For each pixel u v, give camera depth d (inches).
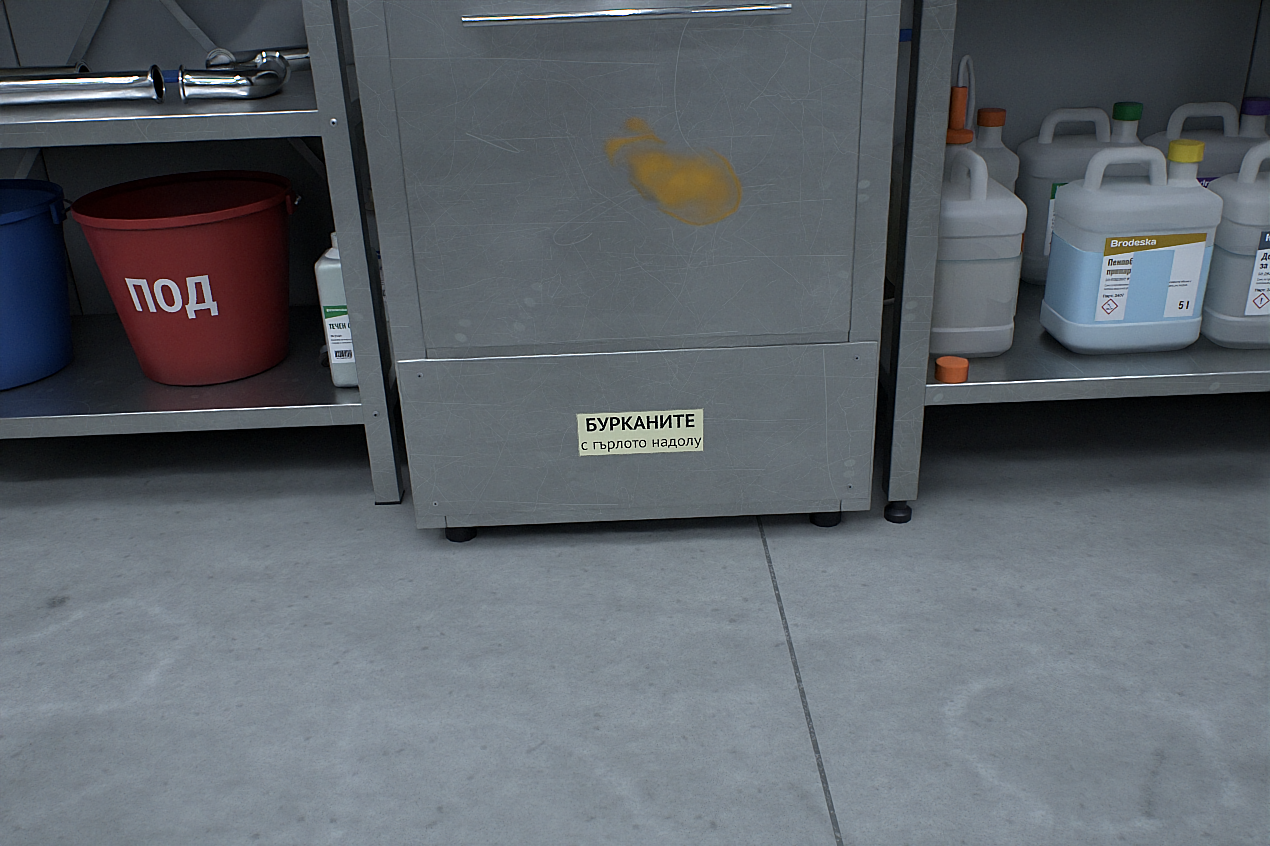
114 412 62.04
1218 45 72.35
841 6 47.42
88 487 67.78
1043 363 59.49
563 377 55.03
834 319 53.29
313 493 66.04
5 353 64.47
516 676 49.70
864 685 48.27
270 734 46.79
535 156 49.80
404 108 48.83
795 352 54.71
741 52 48.12
